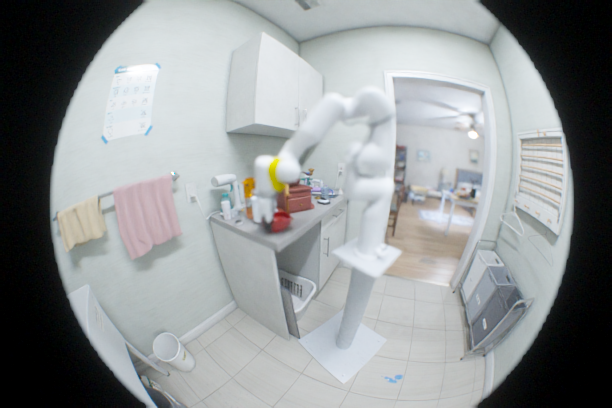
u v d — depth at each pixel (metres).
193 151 0.748
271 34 0.931
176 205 0.703
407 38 0.771
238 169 1.073
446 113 2.812
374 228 0.531
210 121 0.796
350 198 0.523
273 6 0.623
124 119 0.317
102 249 0.268
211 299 0.925
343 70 1.206
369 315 1.094
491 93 0.530
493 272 0.626
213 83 0.718
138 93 0.331
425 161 4.974
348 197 0.526
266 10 0.664
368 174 0.524
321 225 1.069
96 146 0.201
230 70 0.779
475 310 0.604
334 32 1.066
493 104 0.563
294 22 0.899
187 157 0.722
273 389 0.491
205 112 0.746
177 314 0.651
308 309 1.204
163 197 0.574
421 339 0.738
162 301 0.574
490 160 0.752
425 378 0.398
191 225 0.801
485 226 0.886
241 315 1.073
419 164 5.146
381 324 0.983
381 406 0.308
